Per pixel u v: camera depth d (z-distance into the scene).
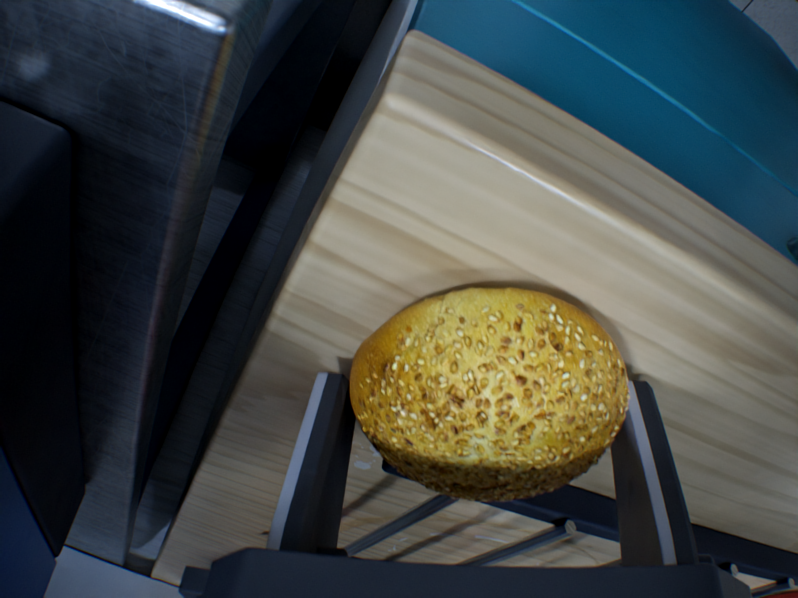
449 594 0.098
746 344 0.142
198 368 0.718
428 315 0.132
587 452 0.135
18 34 0.103
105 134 0.121
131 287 0.164
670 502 0.120
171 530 0.374
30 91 0.114
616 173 0.130
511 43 0.224
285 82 0.809
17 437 0.160
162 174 0.128
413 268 0.140
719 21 0.558
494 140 0.113
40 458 0.196
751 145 0.316
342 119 0.419
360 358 0.147
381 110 0.109
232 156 0.927
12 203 0.104
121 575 0.535
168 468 0.633
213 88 0.111
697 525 0.235
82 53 0.105
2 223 0.102
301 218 0.338
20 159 0.108
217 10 0.099
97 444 0.270
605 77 0.253
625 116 0.235
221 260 0.765
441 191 0.121
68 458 0.249
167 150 0.123
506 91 0.128
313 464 0.136
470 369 0.123
